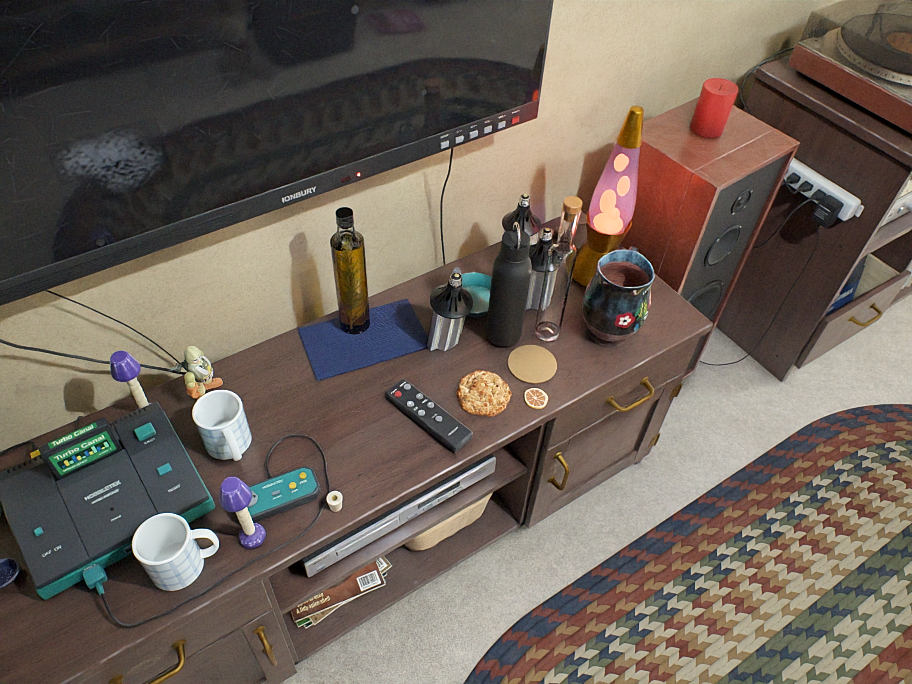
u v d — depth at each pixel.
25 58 0.837
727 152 1.513
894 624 1.689
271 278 1.448
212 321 1.435
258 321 1.506
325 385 1.381
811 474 1.943
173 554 1.144
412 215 1.556
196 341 1.446
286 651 1.399
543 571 1.744
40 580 1.071
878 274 2.151
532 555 1.769
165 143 0.999
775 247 1.974
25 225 0.965
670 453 1.975
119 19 0.865
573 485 1.734
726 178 1.454
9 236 0.963
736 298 2.168
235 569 1.140
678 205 1.535
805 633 1.668
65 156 0.935
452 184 1.563
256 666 1.386
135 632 1.073
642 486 1.905
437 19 1.113
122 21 0.869
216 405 1.269
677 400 2.094
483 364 1.429
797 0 1.829
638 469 1.939
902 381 2.172
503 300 1.354
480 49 1.198
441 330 1.398
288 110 1.072
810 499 1.895
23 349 1.238
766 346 2.144
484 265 1.614
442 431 1.297
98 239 1.037
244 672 1.373
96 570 1.101
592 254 1.546
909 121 1.582
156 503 1.153
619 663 1.607
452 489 1.478
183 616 1.091
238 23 0.947
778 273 2.001
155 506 1.151
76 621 1.080
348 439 1.304
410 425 1.328
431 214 1.588
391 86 1.147
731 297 2.183
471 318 1.508
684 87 1.802
